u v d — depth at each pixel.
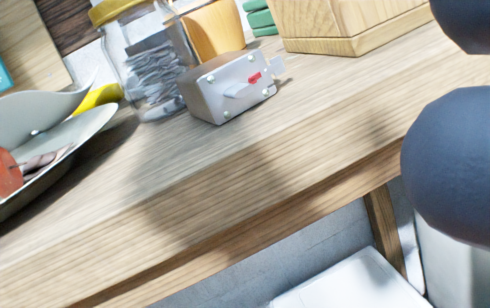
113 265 0.182
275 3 0.292
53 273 0.175
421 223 0.739
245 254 0.221
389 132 0.196
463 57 0.193
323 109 0.182
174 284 0.216
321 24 0.245
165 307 0.795
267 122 0.191
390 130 0.195
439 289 0.778
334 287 0.726
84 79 0.613
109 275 0.183
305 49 0.287
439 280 0.760
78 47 0.592
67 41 0.583
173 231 0.183
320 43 0.260
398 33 0.230
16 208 0.232
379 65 0.199
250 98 0.220
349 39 0.224
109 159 0.256
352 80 0.195
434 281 0.789
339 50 0.241
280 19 0.300
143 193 0.176
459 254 0.630
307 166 0.190
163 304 0.792
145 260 0.185
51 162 0.299
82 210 0.190
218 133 0.207
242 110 0.219
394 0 0.223
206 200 0.182
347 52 0.233
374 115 0.190
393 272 0.693
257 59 0.217
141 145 0.252
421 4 0.231
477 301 0.624
